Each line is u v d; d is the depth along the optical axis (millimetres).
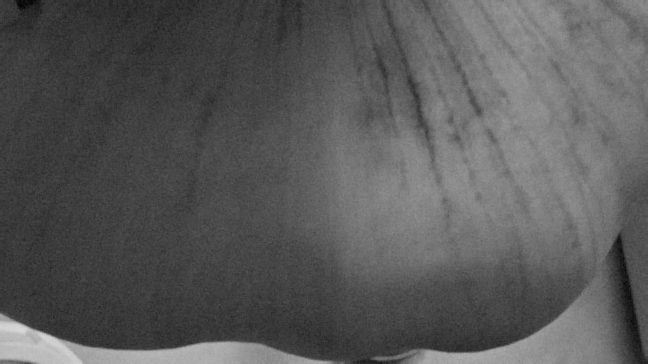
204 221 83
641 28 88
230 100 81
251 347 441
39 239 84
